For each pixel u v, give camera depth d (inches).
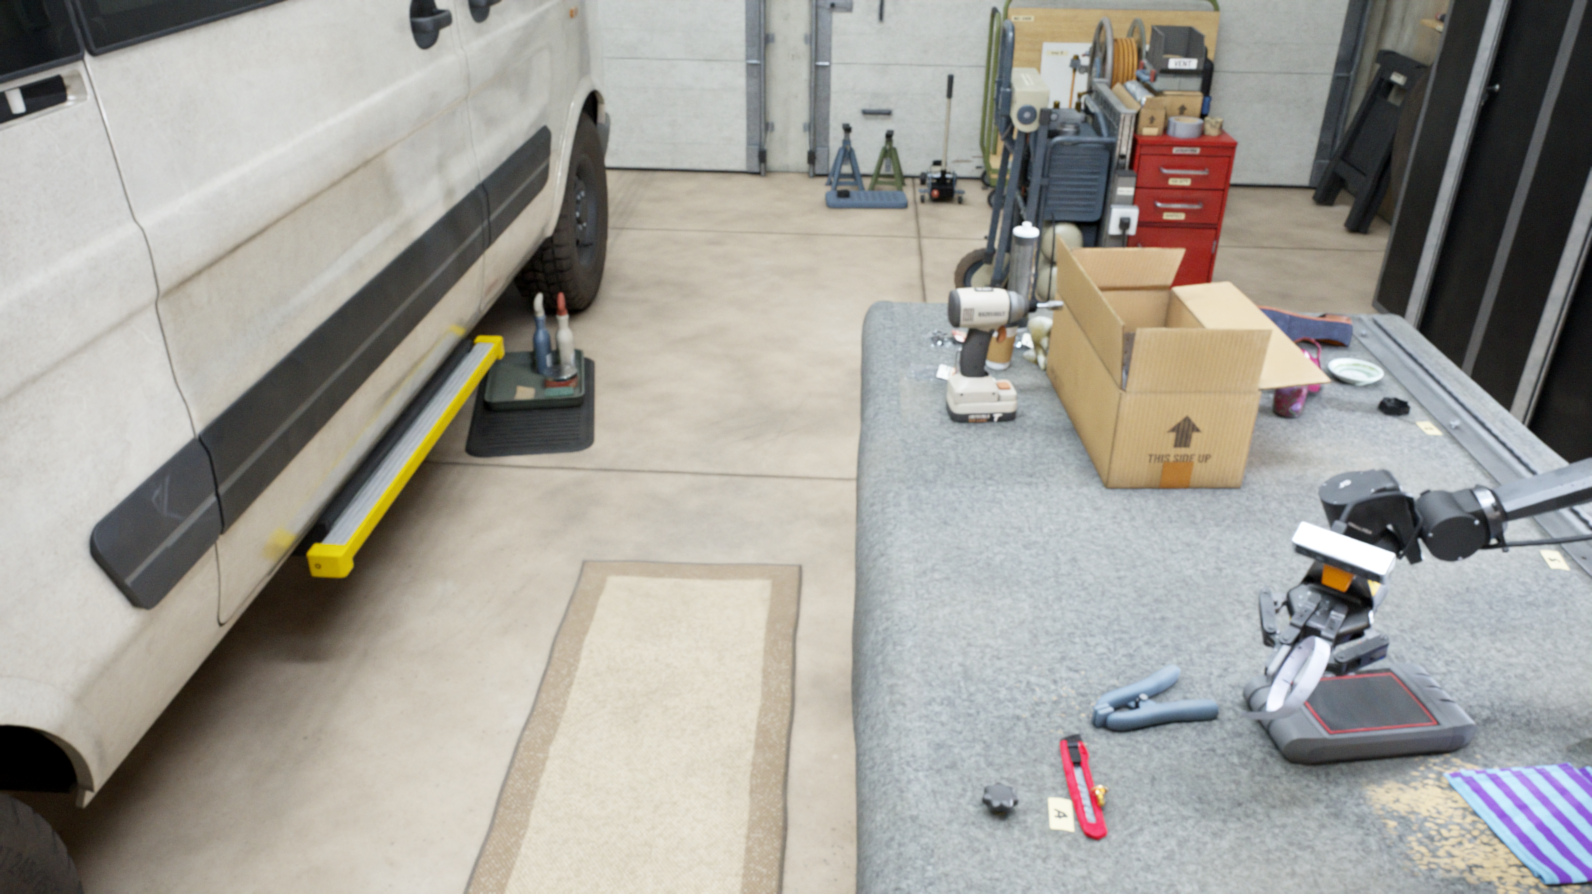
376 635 110.59
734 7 242.26
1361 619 45.60
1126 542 68.21
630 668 106.34
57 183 60.85
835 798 92.74
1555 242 136.10
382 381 103.87
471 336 175.03
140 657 70.11
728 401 156.35
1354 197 247.29
